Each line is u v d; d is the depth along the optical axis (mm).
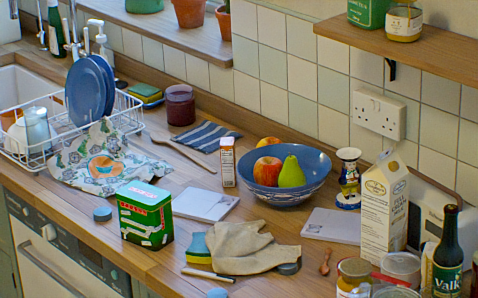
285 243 2246
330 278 2116
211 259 2182
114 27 3146
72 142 2620
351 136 2456
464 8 2060
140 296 2302
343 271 1954
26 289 2843
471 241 2072
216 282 2123
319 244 2236
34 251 2701
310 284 2100
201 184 2508
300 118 2585
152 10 3085
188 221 2352
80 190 2510
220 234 2190
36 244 2674
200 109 2901
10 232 2791
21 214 2674
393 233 2105
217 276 2129
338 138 2495
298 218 2340
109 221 2369
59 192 2506
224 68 2727
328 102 2479
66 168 2596
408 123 2288
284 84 2588
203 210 2374
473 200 2212
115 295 2400
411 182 2180
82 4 3207
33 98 3362
